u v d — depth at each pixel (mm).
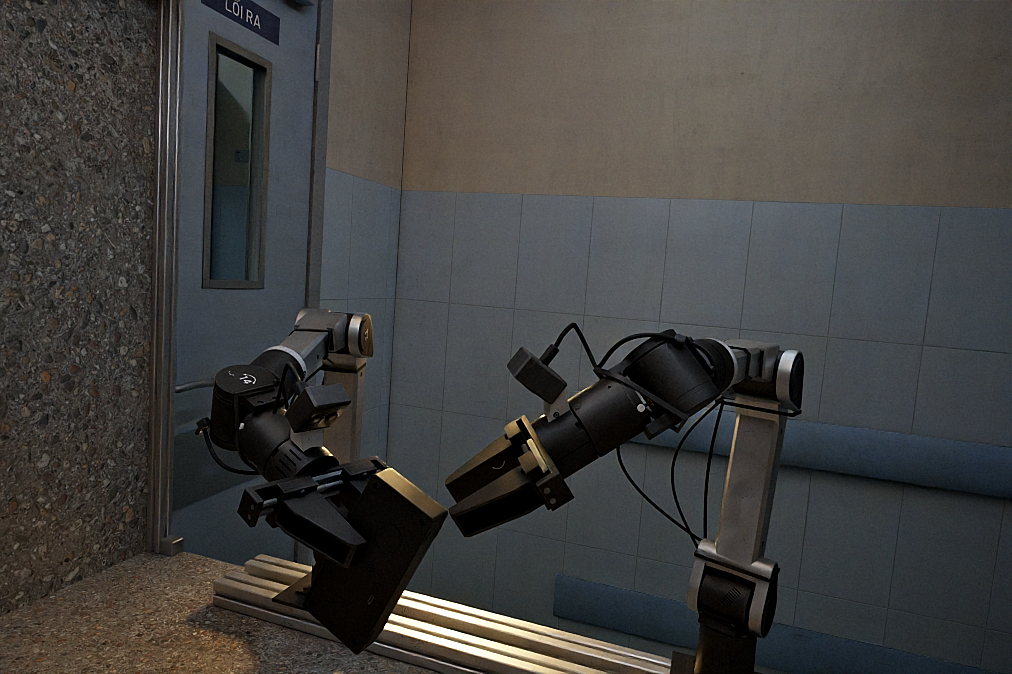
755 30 1907
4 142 858
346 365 915
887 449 1823
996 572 1796
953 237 1778
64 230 947
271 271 1686
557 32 2099
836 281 1879
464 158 2232
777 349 715
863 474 1857
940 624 1849
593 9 2056
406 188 2311
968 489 1773
